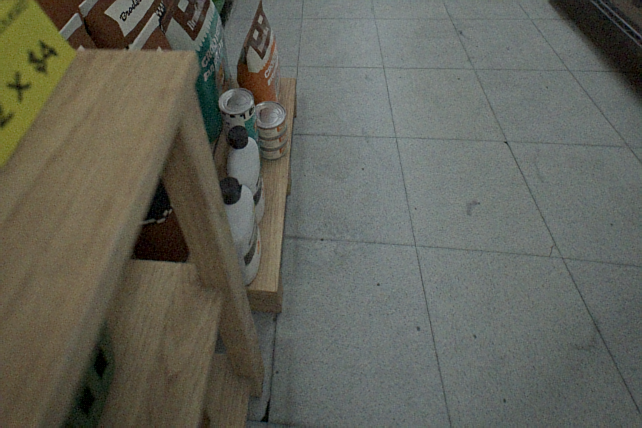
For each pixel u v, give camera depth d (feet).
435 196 3.297
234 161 2.472
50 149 0.836
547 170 3.431
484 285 2.755
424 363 2.442
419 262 2.893
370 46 4.970
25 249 0.668
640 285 2.729
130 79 1.003
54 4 2.803
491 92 4.207
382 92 4.309
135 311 1.555
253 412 2.316
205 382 1.377
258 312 2.701
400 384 2.373
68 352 0.554
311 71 4.660
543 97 4.106
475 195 3.283
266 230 2.744
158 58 1.066
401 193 3.337
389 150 3.695
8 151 0.829
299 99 4.303
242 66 3.066
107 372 1.328
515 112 3.967
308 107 4.200
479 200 3.246
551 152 3.573
